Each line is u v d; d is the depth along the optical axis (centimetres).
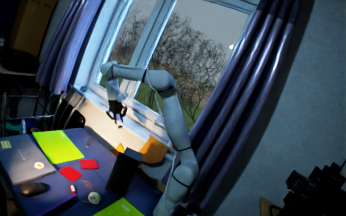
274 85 84.5
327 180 44.5
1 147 66.2
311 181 50.2
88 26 128.8
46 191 63.8
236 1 103.3
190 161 78.3
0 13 133.5
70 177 77.8
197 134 86.9
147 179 113.7
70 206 63.9
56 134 103.1
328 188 43.6
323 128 73.9
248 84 75.9
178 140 76.2
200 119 84.7
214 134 82.9
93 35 140.3
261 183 88.9
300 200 46.4
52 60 128.0
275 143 85.5
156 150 111.2
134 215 75.6
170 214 76.3
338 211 41.7
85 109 143.6
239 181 94.3
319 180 45.5
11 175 57.5
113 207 74.6
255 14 72.3
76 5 118.9
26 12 138.0
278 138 84.7
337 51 67.9
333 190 42.9
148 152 113.4
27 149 75.8
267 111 86.8
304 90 77.7
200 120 84.6
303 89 77.9
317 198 45.2
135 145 122.9
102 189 82.2
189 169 71.3
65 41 122.6
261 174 88.9
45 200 59.6
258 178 89.7
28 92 146.3
